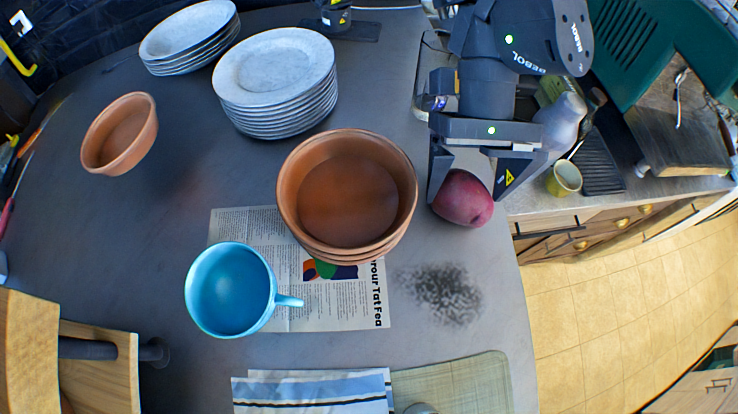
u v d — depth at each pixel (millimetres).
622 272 1290
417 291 335
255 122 377
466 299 329
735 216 1397
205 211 382
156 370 285
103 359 193
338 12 492
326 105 414
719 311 1038
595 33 541
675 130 465
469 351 302
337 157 352
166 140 442
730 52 161
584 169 529
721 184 531
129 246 358
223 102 369
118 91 521
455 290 334
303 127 417
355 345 309
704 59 235
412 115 451
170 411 263
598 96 371
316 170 345
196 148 431
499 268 344
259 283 329
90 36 536
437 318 321
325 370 292
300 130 414
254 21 599
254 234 367
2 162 554
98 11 480
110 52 615
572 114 344
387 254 355
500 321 315
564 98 347
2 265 307
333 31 533
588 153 550
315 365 299
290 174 316
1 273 297
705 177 542
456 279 340
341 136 333
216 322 289
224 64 390
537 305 1252
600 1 476
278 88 378
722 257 1233
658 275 1255
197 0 566
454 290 334
